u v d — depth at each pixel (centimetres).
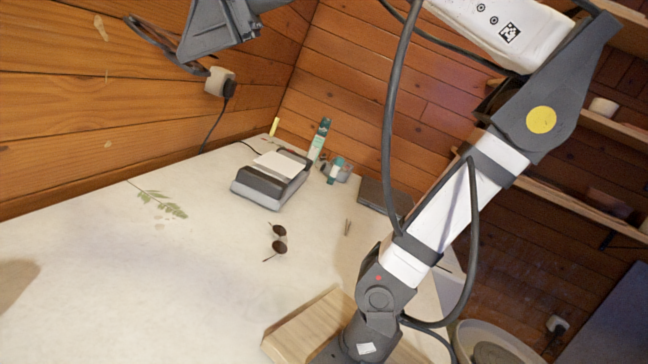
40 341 34.8
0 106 41.9
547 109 32.8
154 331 40.9
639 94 133.5
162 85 70.1
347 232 86.0
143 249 52.8
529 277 158.3
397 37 143.2
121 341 38.1
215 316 46.6
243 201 80.8
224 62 90.6
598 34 30.0
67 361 34.1
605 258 150.5
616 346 157.2
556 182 146.5
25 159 48.2
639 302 150.6
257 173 81.6
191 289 49.3
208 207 71.9
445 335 64.3
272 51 119.9
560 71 31.4
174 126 81.1
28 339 34.5
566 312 159.4
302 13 132.3
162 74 68.5
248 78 110.3
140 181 70.4
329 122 127.4
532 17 32.9
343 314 54.8
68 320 37.9
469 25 34.6
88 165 60.2
